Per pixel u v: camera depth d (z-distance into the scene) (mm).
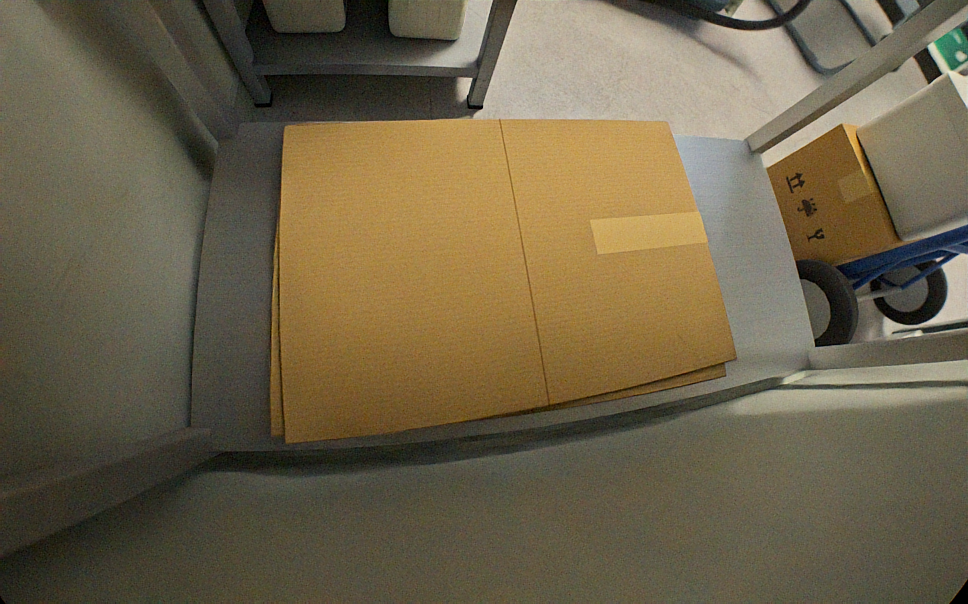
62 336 247
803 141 967
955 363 404
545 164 521
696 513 234
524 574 194
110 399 297
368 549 234
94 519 229
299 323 400
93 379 278
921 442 226
